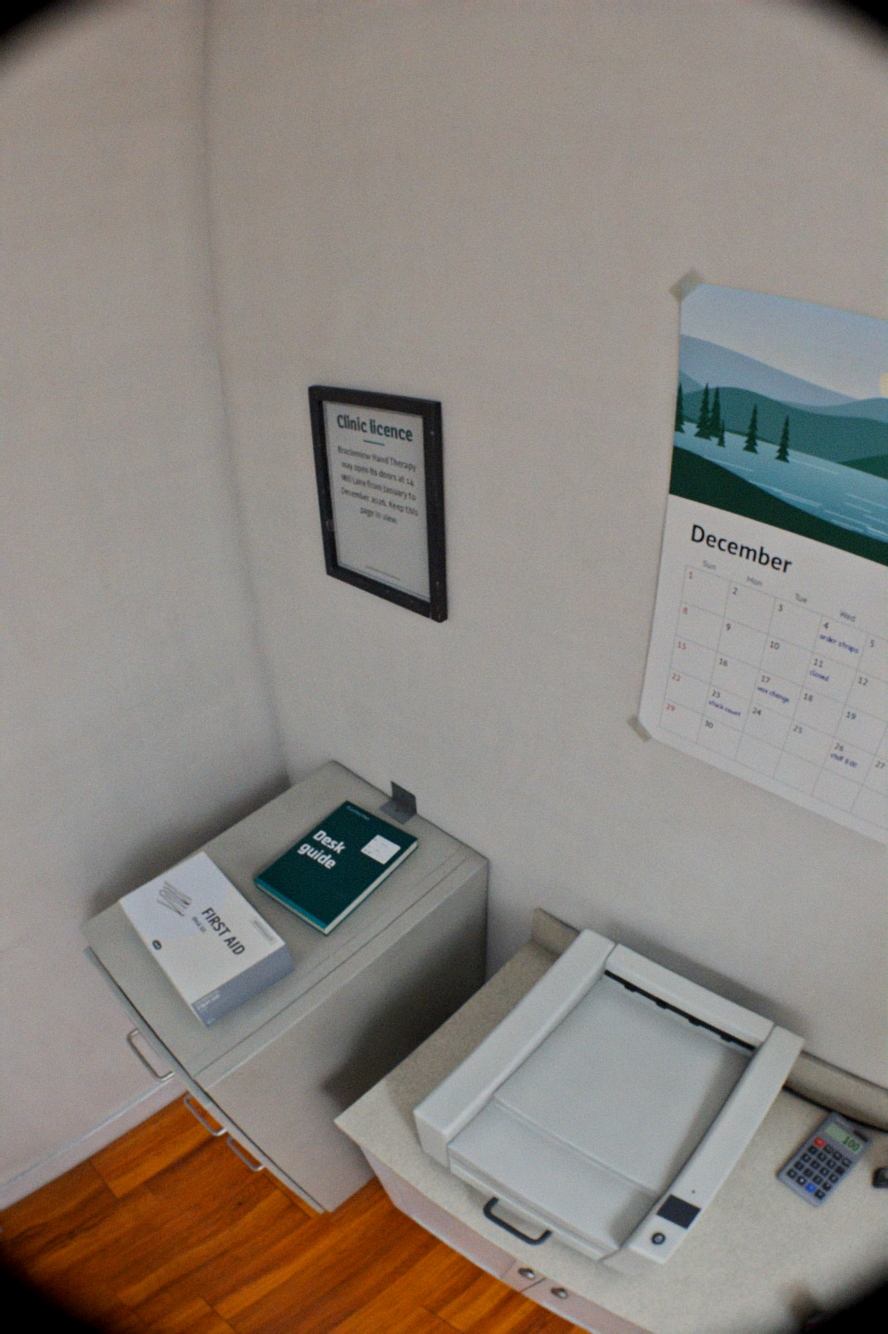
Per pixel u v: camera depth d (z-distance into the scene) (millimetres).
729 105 401
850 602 549
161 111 747
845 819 638
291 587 1184
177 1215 1259
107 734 1144
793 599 591
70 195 720
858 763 604
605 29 419
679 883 854
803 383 495
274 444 1040
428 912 1040
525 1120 703
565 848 985
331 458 952
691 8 358
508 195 589
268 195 800
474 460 788
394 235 705
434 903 1054
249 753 1438
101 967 967
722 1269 582
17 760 1007
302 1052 911
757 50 351
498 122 547
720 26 355
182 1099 1589
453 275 683
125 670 1134
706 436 583
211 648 1270
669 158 467
